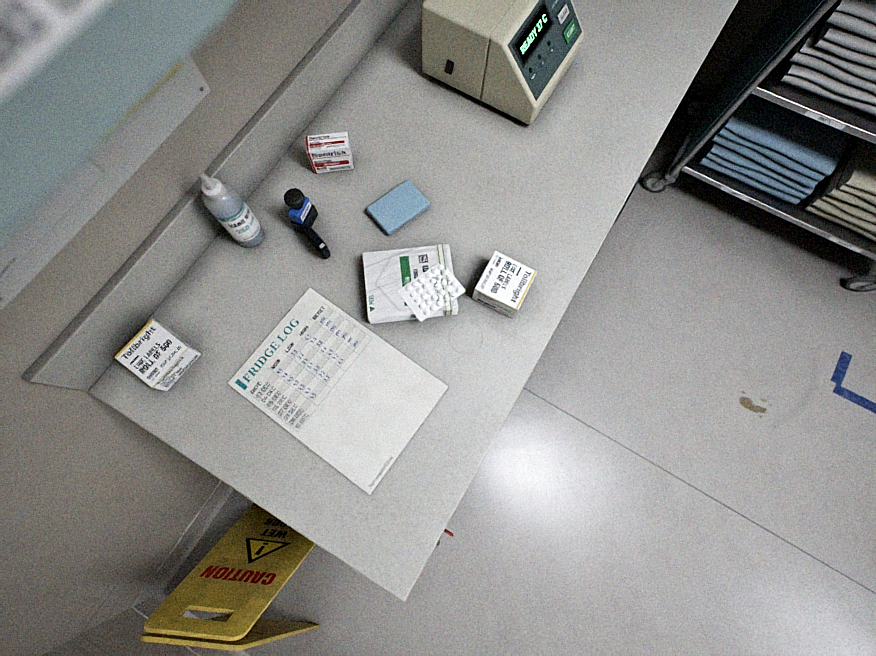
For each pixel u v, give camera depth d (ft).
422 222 2.582
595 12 3.033
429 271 2.387
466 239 2.559
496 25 2.363
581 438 5.179
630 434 5.203
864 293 5.737
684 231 5.925
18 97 0.546
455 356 2.376
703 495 5.040
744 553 4.891
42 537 2.680
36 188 0.611
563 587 4.761
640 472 5.091
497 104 2.710
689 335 5.540
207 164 2.269
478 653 4.584
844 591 4.823
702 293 5.694
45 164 0.605
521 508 4.963
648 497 5.021
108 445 2.746
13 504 2.347
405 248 2.536
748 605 4.760
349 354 2.355
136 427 2.897
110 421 2.645
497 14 2.380
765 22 5.315
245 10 2.009
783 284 5.750
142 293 2.259
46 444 2.314
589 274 5.730
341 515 2.155
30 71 0.543
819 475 5.128
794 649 4.669
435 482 2.205
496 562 4.812
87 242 1.914
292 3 2.221
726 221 5.978
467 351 2.384
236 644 2.853
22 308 1.825
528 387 5.325
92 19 0.570
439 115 2.785
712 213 6.007
